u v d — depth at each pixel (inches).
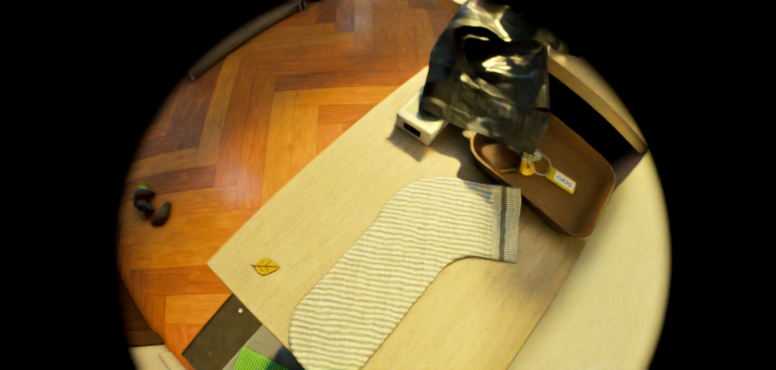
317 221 10.46
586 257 10.25
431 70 10.46
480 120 10.80
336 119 48.88
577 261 10.72
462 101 10.66
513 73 10.57
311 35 54.40
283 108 48.87
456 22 9.54
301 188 10.74
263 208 10.44
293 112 48.76
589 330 7.17
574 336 7.61
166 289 39.66
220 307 39.56
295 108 49.00
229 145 46.35
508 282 10.39
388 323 9.59
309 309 9.52
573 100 13.08
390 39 55.21
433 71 10.42
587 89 10.63
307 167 10.97
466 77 10.40
